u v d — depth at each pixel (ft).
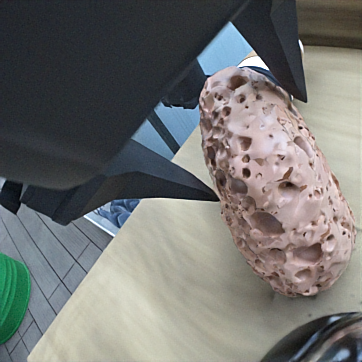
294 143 0.385
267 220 0.423
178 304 0.689
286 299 0.577
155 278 0.764
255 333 0.565
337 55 0.927
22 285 4.973
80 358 0.711
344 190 0.652
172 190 0.430
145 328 0.687
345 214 0.434
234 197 0.433
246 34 0.423
